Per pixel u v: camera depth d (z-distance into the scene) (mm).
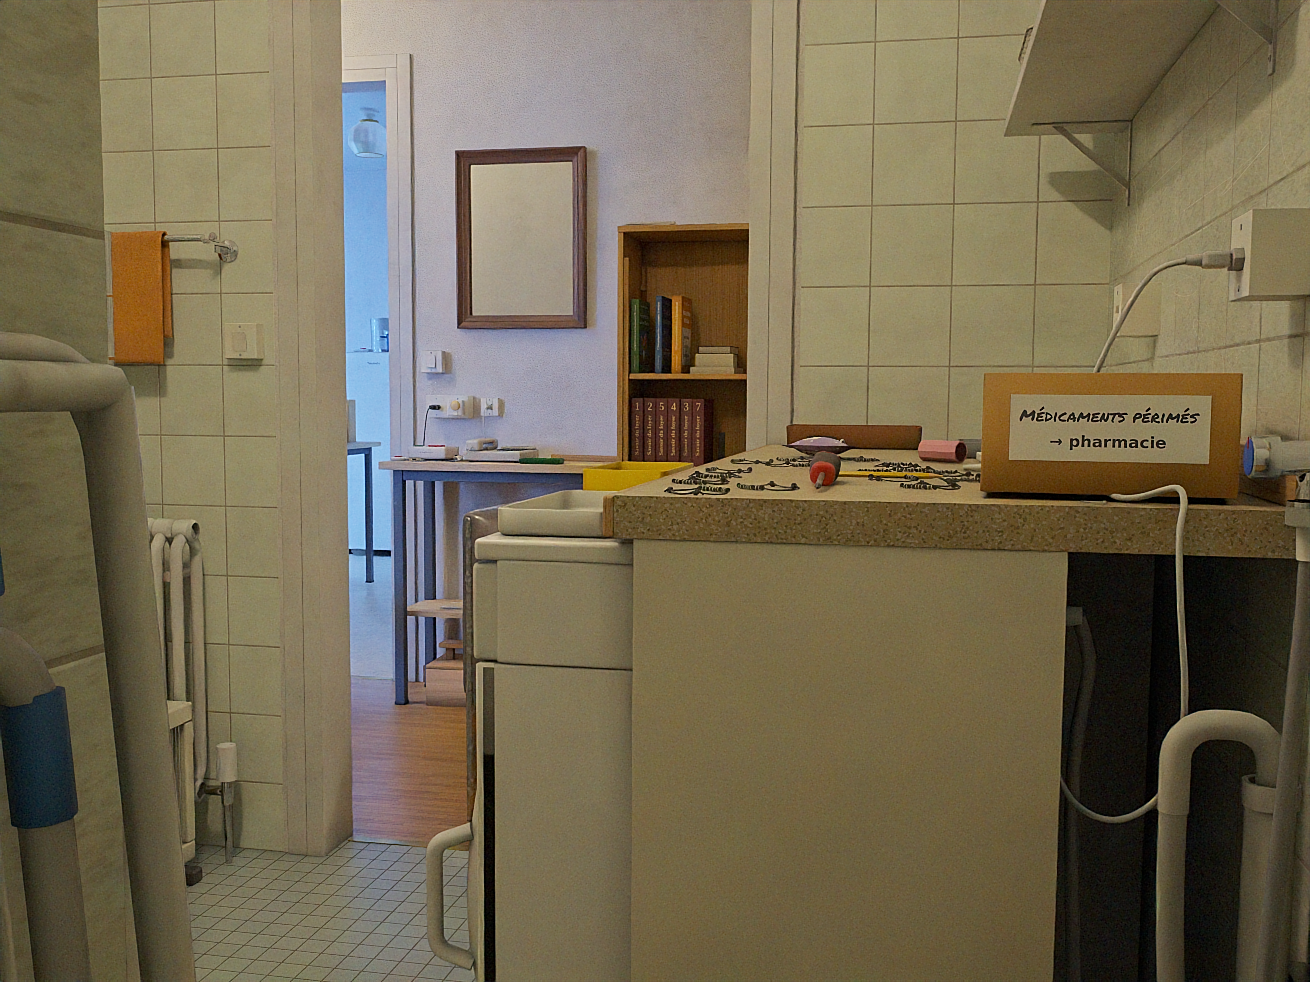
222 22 2647
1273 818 976
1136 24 1570
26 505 428
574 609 1258
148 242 2640
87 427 397
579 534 1282
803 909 1196
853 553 1158
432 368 4291
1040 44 1662
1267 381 1243
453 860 2735
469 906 1399
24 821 384
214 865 2697
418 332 4324
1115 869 1804
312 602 2703
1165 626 1721
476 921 1394
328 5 2671
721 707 1196
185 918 392
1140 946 1847
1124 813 1795
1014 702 1140
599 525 1277
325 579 2723
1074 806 1187
